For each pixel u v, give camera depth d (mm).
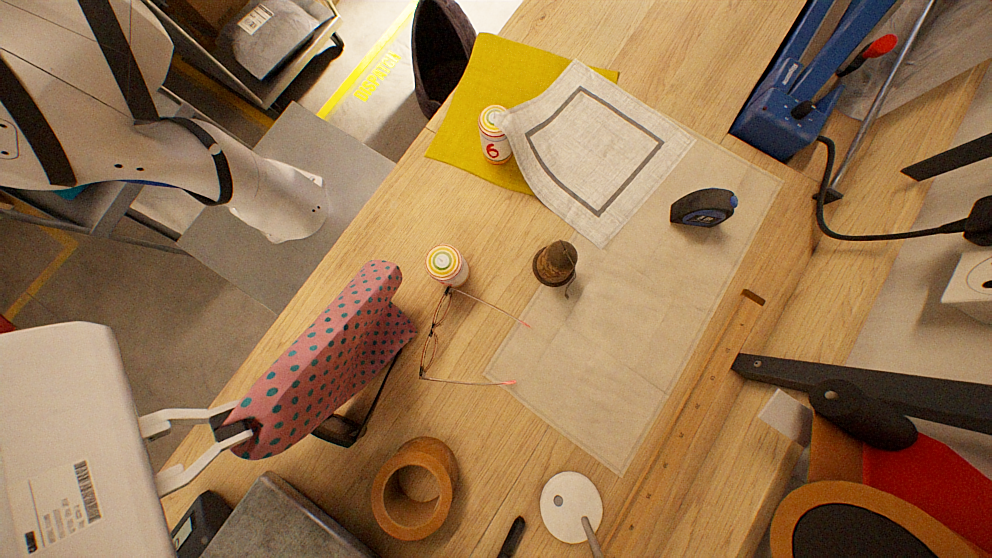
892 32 484
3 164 255
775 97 416
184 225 1113
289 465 392
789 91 432
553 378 405
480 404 402
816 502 199
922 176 342
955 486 182
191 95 1477
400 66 1491
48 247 1363
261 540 340
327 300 426
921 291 311
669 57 481
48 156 271
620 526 371
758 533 295
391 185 451
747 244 431
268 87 1299
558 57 481
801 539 195
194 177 385
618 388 402
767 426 339
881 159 418
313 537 340
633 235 435
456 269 351
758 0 496
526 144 411
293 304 425
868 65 475
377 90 1471
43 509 132
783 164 451
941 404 209
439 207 445
